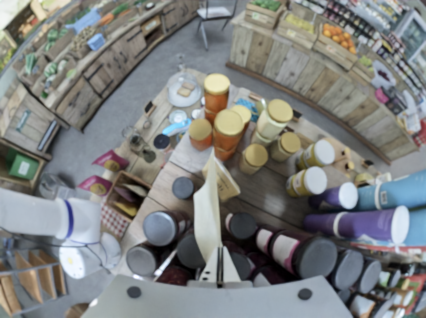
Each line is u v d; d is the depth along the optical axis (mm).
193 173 519
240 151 543
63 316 766
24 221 240
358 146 1566
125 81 1800
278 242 242
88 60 1132
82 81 1219
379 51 867
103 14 1195
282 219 474
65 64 1020
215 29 2173
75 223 435
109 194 662
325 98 1511
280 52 1362
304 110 1692
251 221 375
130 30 1407
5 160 907
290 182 473
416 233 108
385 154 1444
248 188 505
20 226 223
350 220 263
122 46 1428
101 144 1525
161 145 740
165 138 751
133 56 1669
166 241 262
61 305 838
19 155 977
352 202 319
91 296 986
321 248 165
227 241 363
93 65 1233
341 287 140
